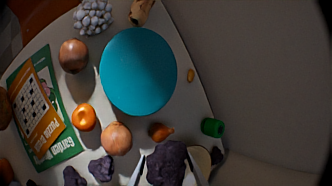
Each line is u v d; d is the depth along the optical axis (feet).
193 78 1.282
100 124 0.866
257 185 0.880
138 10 0.812
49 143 0.623
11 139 0.387
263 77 0.765
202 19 1.012
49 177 0.588
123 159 0.939
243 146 1.342
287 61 0.508
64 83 0.732
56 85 0.688
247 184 0.994
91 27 0.655
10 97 0.409
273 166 0.893
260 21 0.572
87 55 0.692
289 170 0.651
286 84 0.579
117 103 0.708
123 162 0.937
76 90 0.781
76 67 0.640
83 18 0.624
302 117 0.482
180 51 1.212
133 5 0.829
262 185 0.827
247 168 1.181
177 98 1.186
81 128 0.675
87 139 0.810
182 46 1.225
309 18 0.202
